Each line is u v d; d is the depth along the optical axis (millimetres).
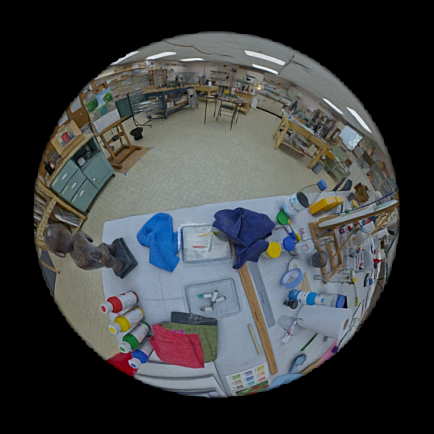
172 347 180
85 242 164
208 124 2317
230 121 2606
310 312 267
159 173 1435
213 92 4244
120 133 1199
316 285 378
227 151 1837
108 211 1090
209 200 1346
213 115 2711
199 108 2990
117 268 270
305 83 1622
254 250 364
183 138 1891
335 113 2508
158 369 135
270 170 1788
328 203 439
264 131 2655
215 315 307
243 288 361
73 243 126
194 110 2837
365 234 322
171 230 401
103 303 145
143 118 2389
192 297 328
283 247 384
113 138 1101
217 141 1957
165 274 348
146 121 2263
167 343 187
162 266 339
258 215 393
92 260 164
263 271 396
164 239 386
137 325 213
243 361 208
